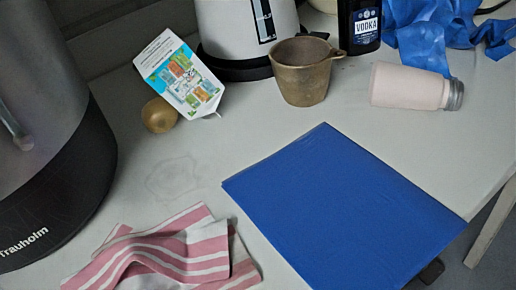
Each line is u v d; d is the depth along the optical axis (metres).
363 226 0.309
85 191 0.344
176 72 0.390
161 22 0.624
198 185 0.380
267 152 0.401
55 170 0.307
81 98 0.346
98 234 0.349
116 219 0.361
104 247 0.319
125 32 0.595
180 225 0.341
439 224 0.293
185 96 0.413
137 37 0.612
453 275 1.101
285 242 0.309
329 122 0.422
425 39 0.458
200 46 0.577
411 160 0.358
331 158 0.375
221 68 0.525
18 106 0.263
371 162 0.359
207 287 0.287
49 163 0.300
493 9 0.563
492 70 0.450
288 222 0.324
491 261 1.106
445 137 0.374
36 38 0.277
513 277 1.048
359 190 0.338
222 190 0.369
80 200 0.339
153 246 0.298
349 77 0.484
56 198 0.313
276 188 0.357
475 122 0.382
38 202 0.298
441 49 0.457
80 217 0.343
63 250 0.339
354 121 0.416
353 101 0.444
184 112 0.424
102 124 0.391
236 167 0.391
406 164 0.355
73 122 0.325
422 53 0.470
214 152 0.414
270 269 0.295
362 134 0.398
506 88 0.418
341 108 0.437
